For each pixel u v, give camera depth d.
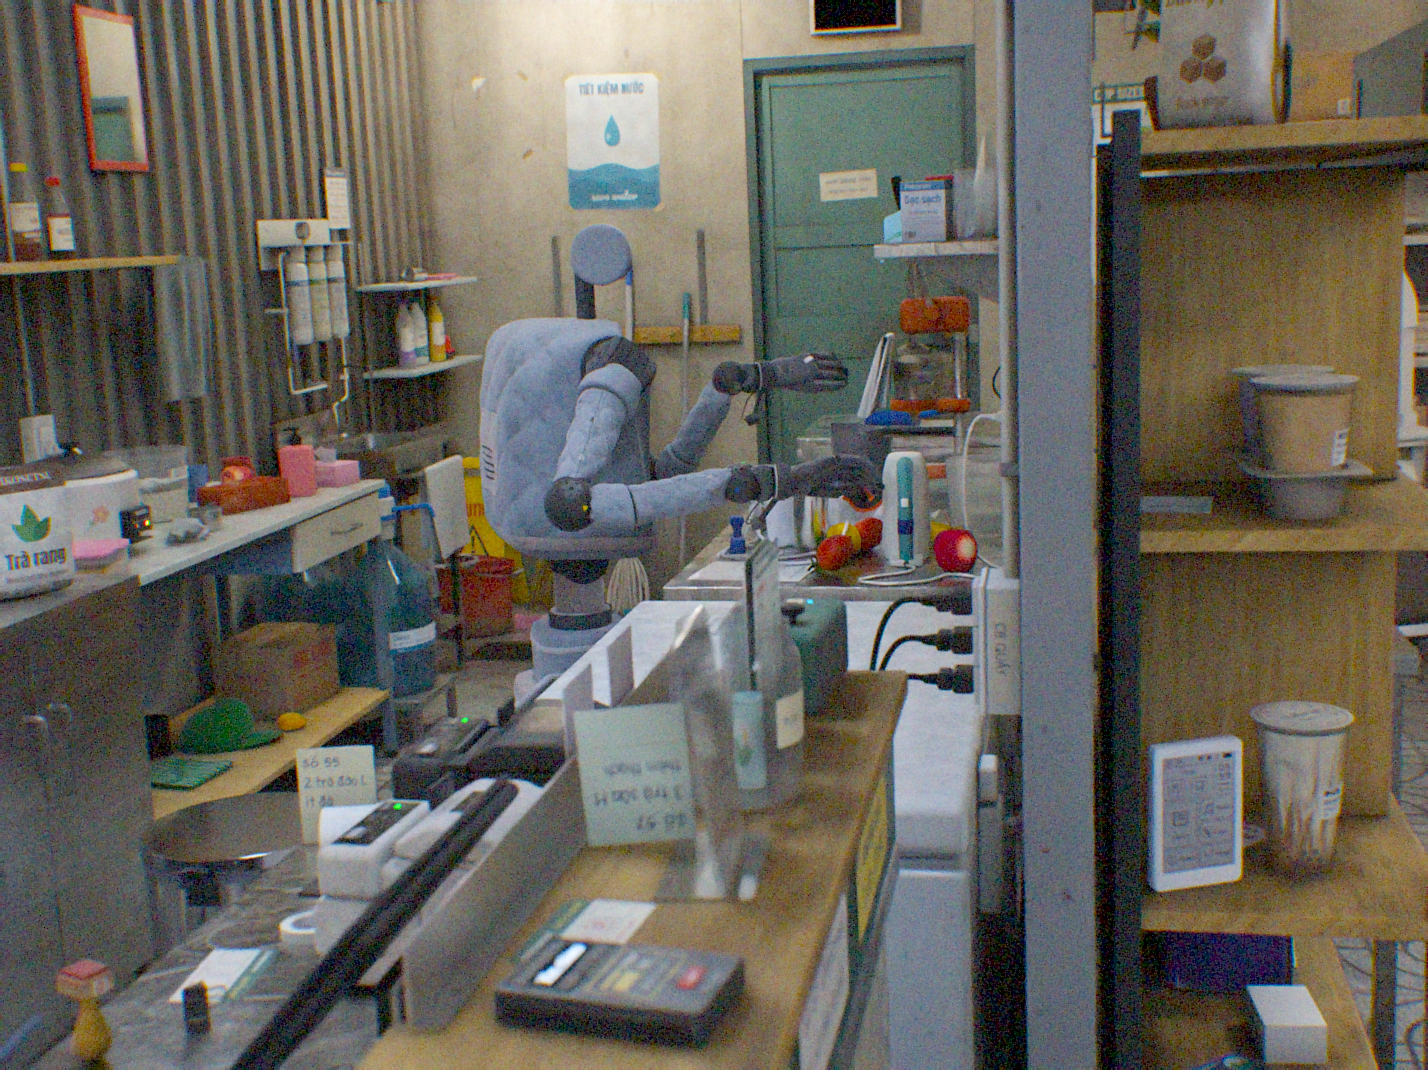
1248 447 1.752
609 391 3.070
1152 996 2.290
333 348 5.891
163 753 4.377
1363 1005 3.203
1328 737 1.690
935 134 6.363
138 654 3.339
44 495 3.157
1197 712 1.914
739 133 6.465
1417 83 1.748
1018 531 1.563
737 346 6.612
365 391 6.100
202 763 4.277
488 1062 0.837
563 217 6.653
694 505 2.968
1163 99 1.835
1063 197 1.424
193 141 4.948
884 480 3.083
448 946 0.924
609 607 3.456
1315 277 1.809
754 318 6.581
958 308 3.950
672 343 6.659
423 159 6.670
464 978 0.927
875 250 2.865
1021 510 1.478
